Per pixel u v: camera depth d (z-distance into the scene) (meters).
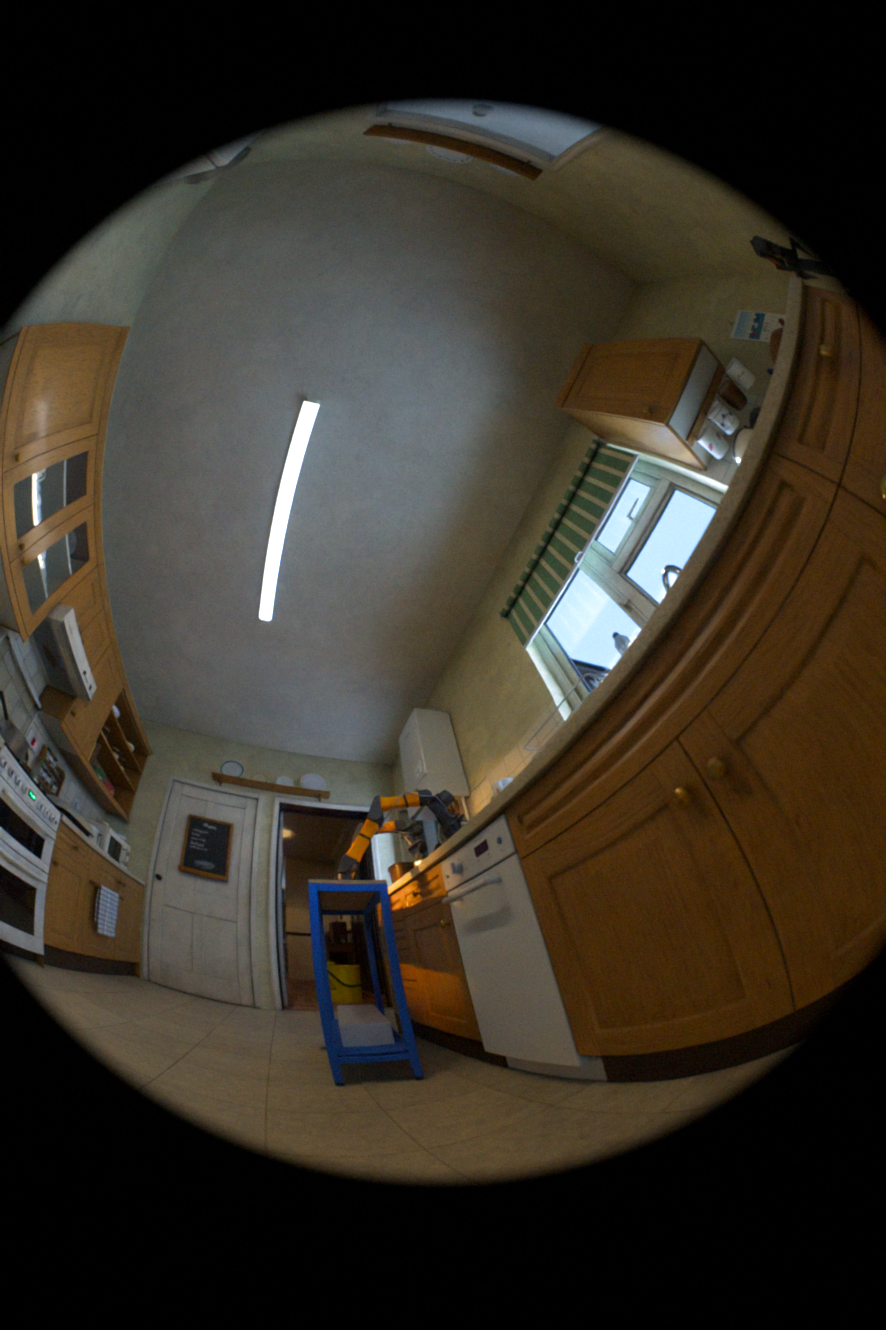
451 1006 0.697
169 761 2.430
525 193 0.538
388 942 0.831
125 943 0.831
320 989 0.620
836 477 0.185
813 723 0.231
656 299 0.942
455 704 2.505
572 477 1.679
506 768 1.749
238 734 2.933
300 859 5.365
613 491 1.349
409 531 2.063
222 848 2.115
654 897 0.371
